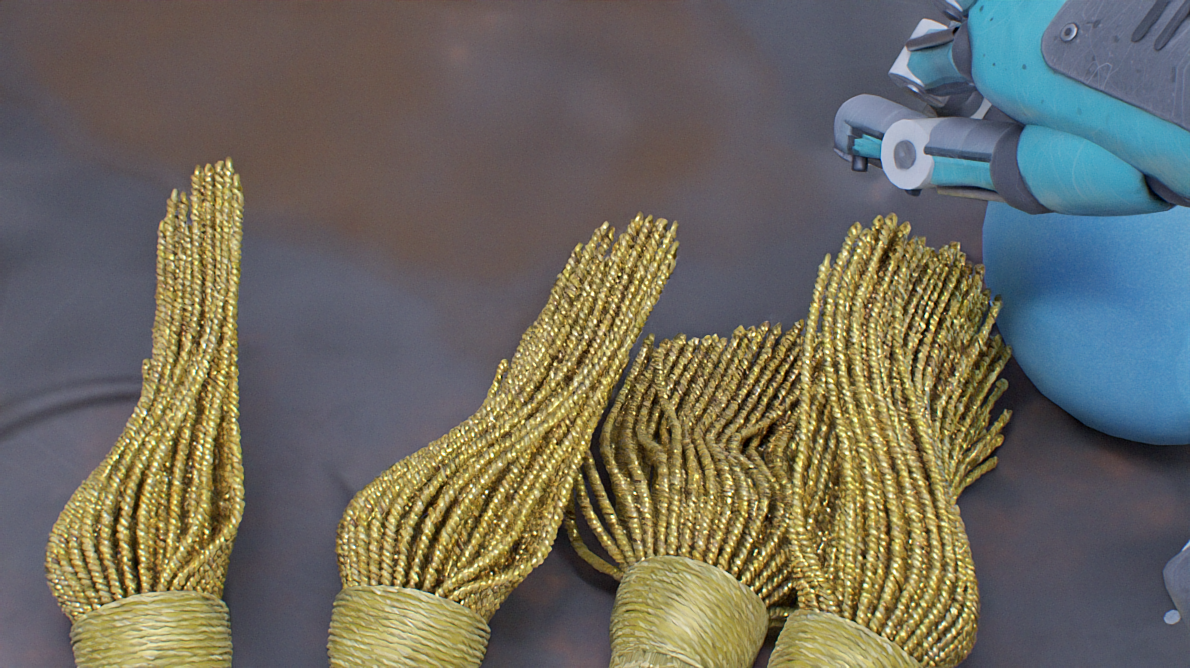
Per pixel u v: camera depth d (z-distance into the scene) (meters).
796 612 0.513
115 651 0.505
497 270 0.609
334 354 0.594
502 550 0.507
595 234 0.546
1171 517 0.566
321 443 0.578
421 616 0.506
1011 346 0.566
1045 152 0.471
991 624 0.549
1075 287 0.544
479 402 0.585
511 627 0.548
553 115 0.640
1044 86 0.466
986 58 0.476
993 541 0.562
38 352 0.594
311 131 0.636
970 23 0.480
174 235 0.545
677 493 0.532
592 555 0.546
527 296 0.604
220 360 0.518
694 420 0.567
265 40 0.655
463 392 0.587
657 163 0.630
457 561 0.512
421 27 0.658
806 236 0.616
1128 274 0.539
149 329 0.598
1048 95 0.466
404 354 0.594
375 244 0.614
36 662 0.543
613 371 0.517
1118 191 0.464
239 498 0.511
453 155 0.632
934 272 0.540
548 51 0.654
